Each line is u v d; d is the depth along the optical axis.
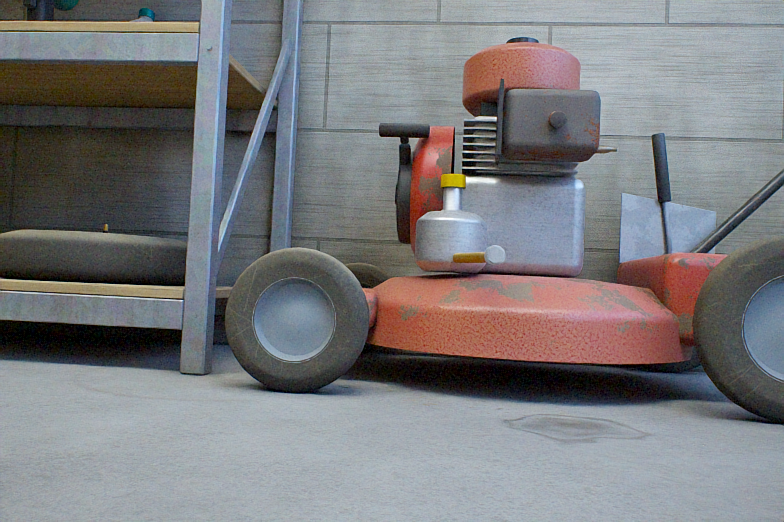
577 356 0.838
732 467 0.581
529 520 0.423
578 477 0.527
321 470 0.513
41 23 1.017
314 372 0.847
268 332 0.871
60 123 1.466
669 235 1.272
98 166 1.482
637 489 0.502
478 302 0.867
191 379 0.933
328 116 1.434
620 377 1.186
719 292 0.804
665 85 1.366
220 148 0.999
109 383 0.867
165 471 0.491
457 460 0.562
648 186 1.362
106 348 1.262
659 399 0.951
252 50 1.457
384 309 0.945
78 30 1.011
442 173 1.013
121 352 1.210
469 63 1.081
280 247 1.390
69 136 1.491
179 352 1.253
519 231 1.023
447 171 1.013
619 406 0.875
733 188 1.345
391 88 1.423
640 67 1.373
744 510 0.463
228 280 1.442
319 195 1.429
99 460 0.512
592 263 1.367
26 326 1.484
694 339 0.830
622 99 1.374
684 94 1.362
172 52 0.993
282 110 1.401
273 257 0.861
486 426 0.707
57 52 1.012
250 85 1.248
